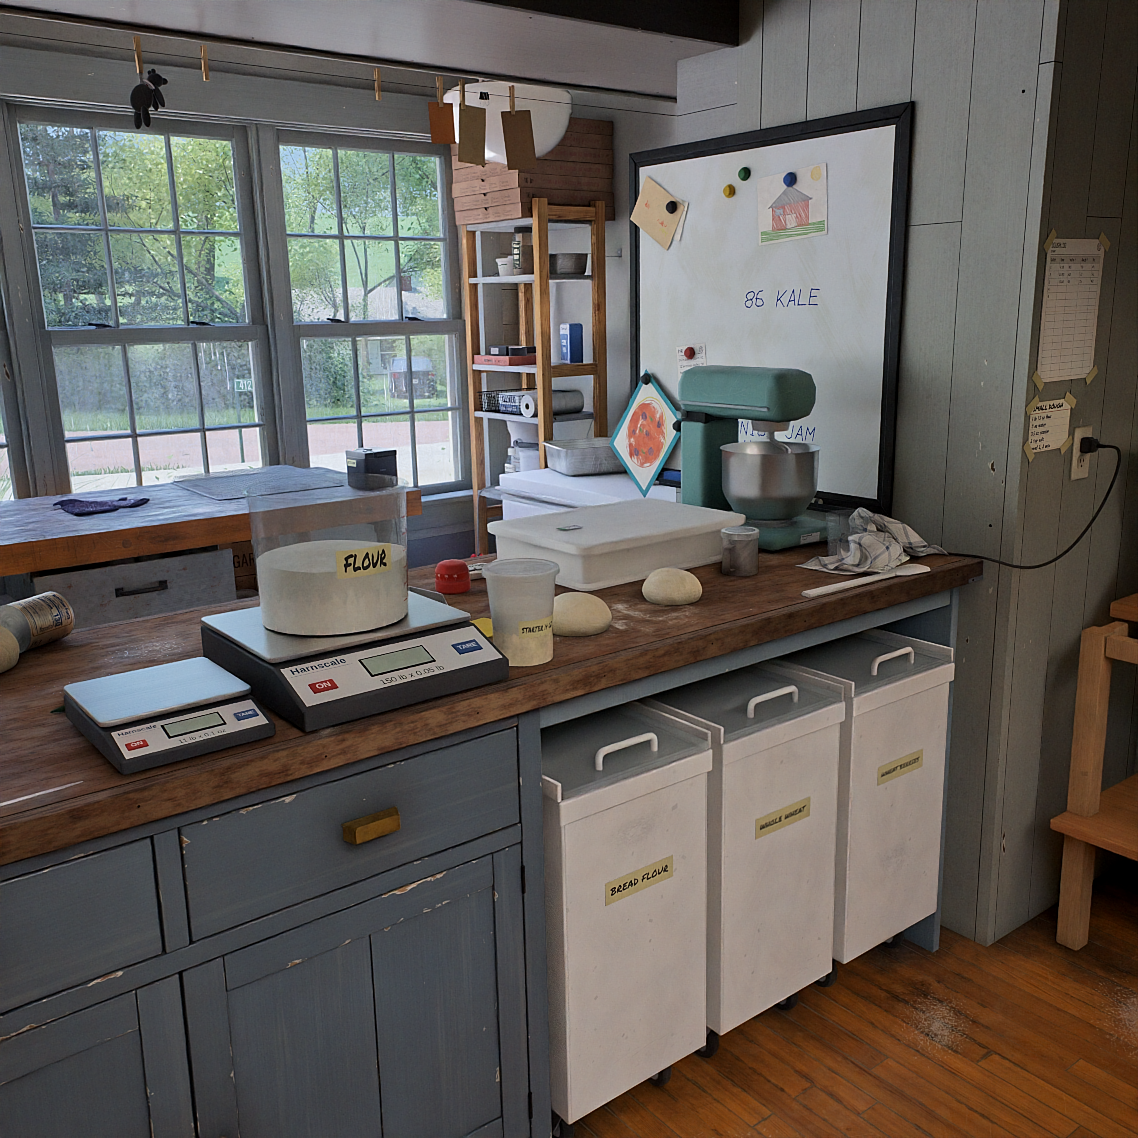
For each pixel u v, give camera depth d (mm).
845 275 2521
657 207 2955
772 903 2082
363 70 4021
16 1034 1275
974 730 2450
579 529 2248
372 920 1543
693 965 1970
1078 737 2407
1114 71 2221
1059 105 2126
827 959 2224
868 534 2208
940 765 2363
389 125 4095
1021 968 2439
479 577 2212
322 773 1454
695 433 2584
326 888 1488
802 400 2384
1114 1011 2293
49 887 1263
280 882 1444
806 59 2523
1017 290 2212
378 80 2768
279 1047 1492
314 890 1477
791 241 2626
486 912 1675
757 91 2646
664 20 2521
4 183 3429
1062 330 2271
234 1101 1458
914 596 2167
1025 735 2467
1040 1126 1984
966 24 2213
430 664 1549
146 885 1333
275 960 1460
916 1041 2207
